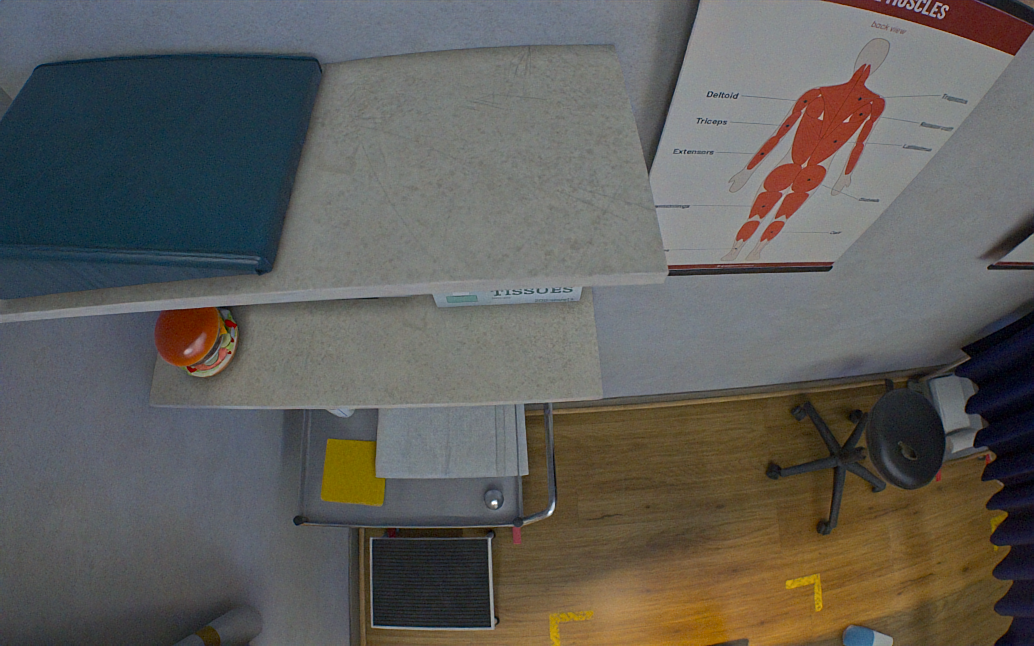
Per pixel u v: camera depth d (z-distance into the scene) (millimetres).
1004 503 1148
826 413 1842
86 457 538
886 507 1668
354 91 441
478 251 365
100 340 592
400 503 1022
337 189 392
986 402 1277
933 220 757
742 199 644
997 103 474
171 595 666
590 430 1846
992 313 1243
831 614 1516
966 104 440
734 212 673
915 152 532
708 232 722
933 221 760
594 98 430
